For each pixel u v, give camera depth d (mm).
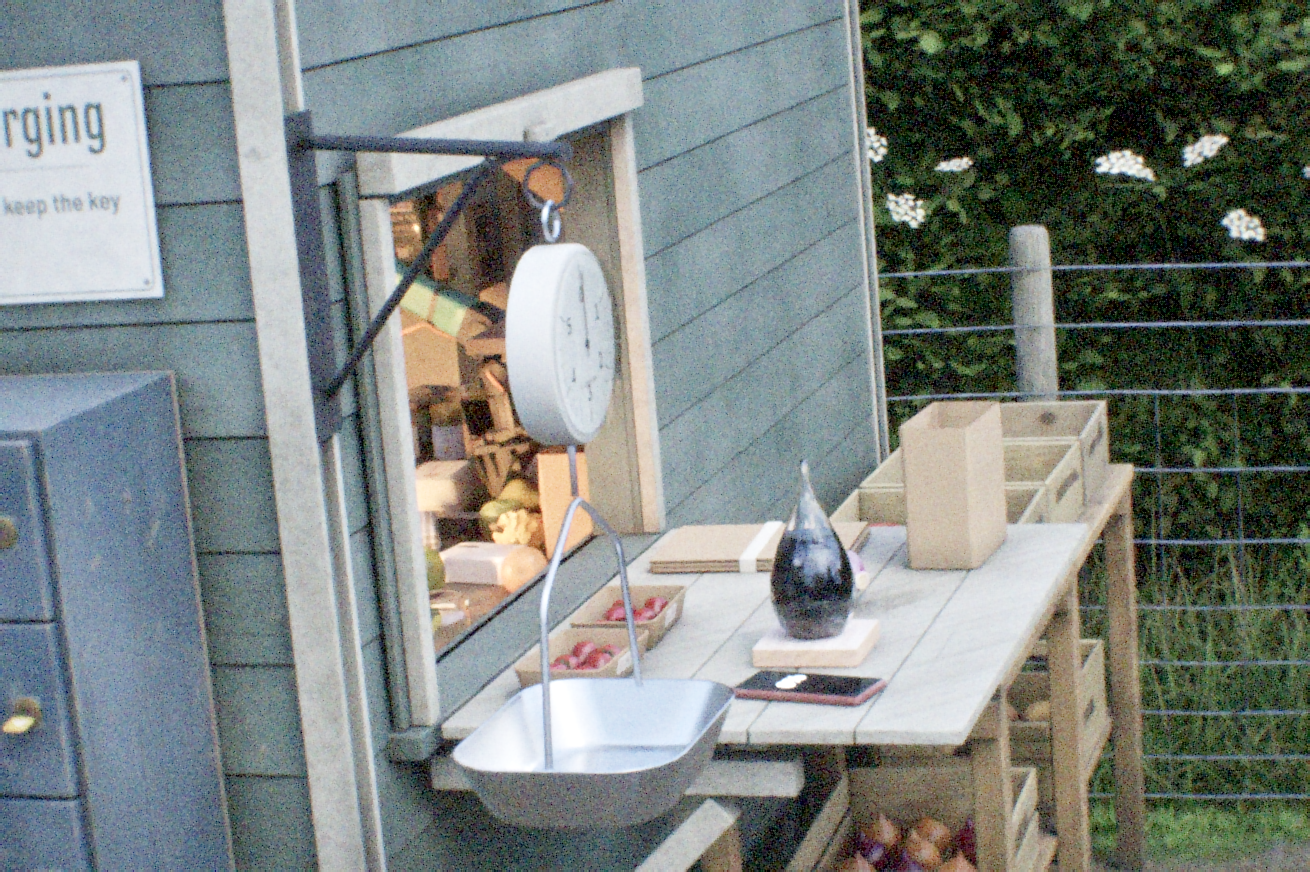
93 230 2880
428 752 3048
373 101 3038
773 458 4576
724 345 4315
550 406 2493
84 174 2869
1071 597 4483
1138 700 5190
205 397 2896
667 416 4027
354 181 2941
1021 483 4508
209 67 2813
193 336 2886
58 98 2859
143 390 2823
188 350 2891
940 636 3238
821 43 4934
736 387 4380
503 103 3344
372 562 3018
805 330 4792
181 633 2893
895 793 4558
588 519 4041
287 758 2961
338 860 2953
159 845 2835
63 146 2869
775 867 4545
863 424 5183
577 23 3689
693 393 4152
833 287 4974
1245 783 5413
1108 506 4835
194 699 2917
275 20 2789
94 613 2718
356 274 2944
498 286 5398
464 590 4042
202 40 2809
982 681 3052
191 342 2888
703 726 2728
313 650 2906
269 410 2860
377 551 3006
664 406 4016
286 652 2933
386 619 3021
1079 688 4538
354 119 2988
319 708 2919
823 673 3133
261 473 2898
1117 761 5198
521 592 3599
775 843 4552
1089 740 4970
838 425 4991
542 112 3370
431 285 4464
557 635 3233
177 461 2892
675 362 4075
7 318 2940
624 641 3234
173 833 2865
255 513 2909
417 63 3161
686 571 3624
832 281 4970
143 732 2808
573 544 4054
